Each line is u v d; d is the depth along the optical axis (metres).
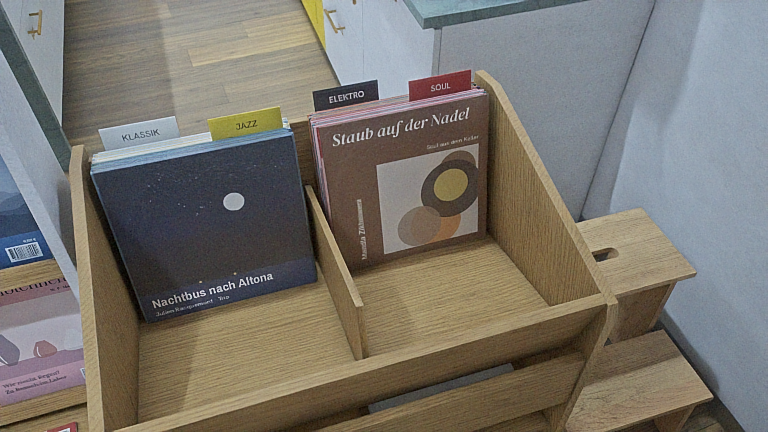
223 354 1.075
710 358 1.716
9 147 0.857
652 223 1.595
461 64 1.554
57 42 2.733
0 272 0.988
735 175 1.486
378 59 1.987
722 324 1.641
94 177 0.986
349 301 0.946
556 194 1.025
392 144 1.122
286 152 1.061
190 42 3.047
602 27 1.612
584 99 1.779
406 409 0.971
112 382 0.880
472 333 0.889
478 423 1.080
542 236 1.080
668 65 1.615
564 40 1.603
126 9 3.253
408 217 1.215
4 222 0.991
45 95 2.207
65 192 1.056
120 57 2.956
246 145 1.033
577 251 0.977
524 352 1.027
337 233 1.185
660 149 1.715
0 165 0.949
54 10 2.831
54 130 2.288
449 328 1.086
